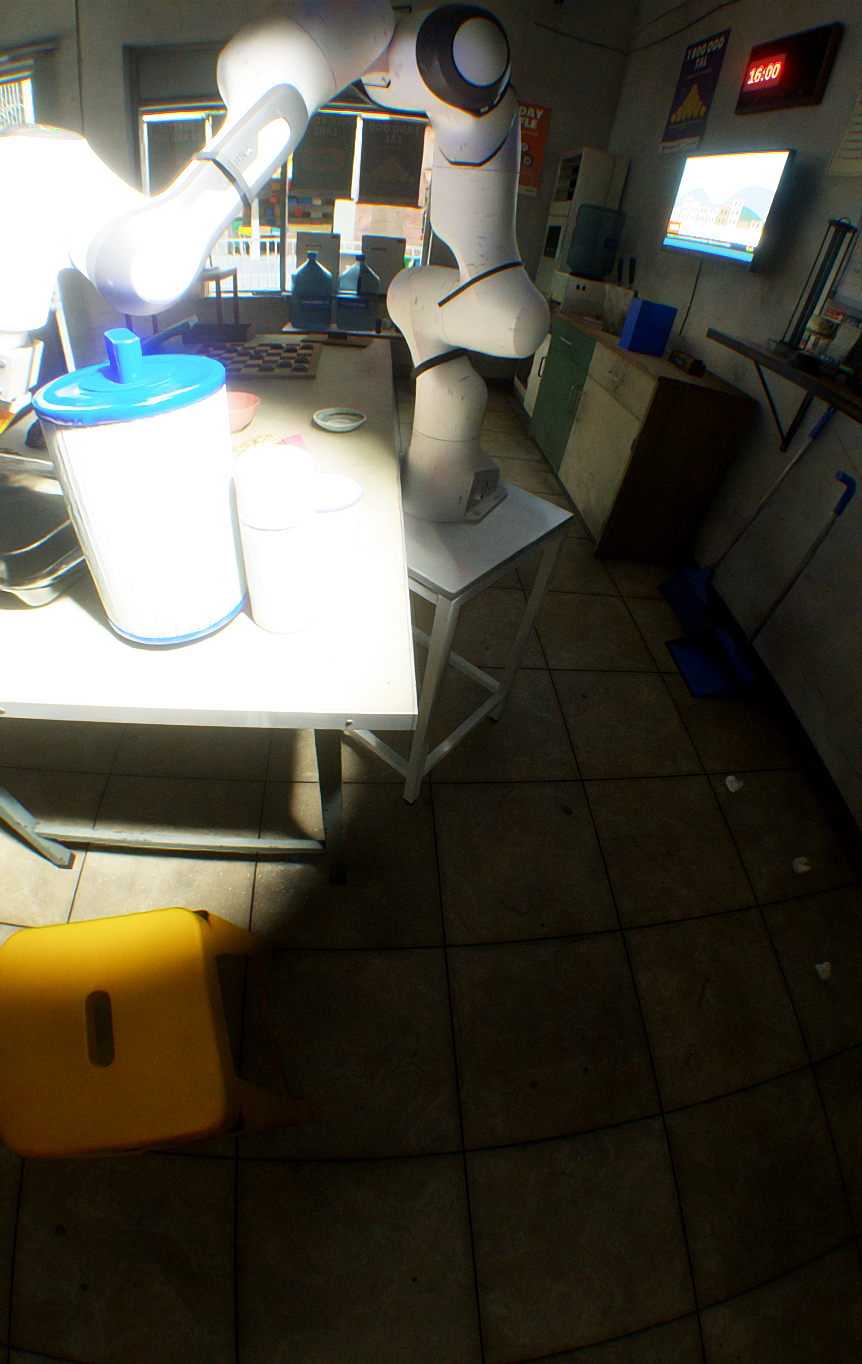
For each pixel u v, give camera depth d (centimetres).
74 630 46.8
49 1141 35.6
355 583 56.4
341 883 103.9
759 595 162.0
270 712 43.3
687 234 160.2
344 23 27.3
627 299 182.9
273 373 105.9
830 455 126.1
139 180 231.4
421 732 96.9
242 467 37.6
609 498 189.4
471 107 36.9
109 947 51.5
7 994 44.8
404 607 54.5
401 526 65.6
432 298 60.7
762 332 146.3
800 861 114.4
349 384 106.6
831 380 109.8
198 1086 43.2
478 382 70.5
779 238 127.9
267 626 48.9
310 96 31.6
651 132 185.1
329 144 234.6
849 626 123.8
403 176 253.9
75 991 47.2
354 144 236.1
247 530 41.2
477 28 28.5
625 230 228.5
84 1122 38.0
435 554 77.1
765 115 115.0
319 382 106.0
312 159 240.8
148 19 152.4
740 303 154.4
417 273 61.2
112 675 43.6
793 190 115.6
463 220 50.3
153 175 232.6
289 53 27.6
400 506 69.2
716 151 145.3
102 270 31.5
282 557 42.8
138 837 86.7
